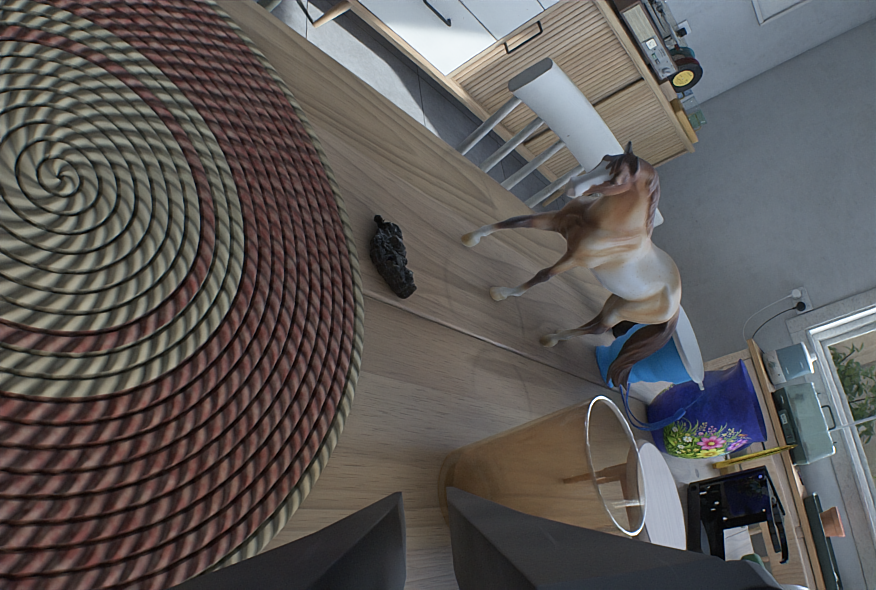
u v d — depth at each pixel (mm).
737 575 55
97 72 214
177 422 196
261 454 220
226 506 201
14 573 136
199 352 214
